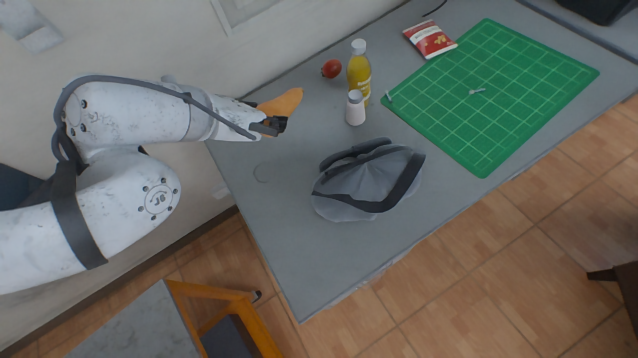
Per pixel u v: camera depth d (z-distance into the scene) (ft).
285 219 2.415
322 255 2.232
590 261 3.983
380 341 3.983
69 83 0.851
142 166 0.895
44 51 2.009
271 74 3.253
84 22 2.006
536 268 4.055
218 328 3.432
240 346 3.307
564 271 3.983
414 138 2.548
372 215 2.138
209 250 4.996
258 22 2.698
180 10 2.271
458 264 4.244
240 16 2.523
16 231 0.682
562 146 4.761
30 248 0.697
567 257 4.051
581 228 4.181
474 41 2.909
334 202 1.951
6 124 2.220
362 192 1.925
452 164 2.381
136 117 0.955
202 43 2.563
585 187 4.420
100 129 0.886
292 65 3.319
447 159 2.408
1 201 2.655
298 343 4.140
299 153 2.681
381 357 3.900
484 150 2.377
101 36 2.121
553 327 3.731
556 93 2.497
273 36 2.897
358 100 2.419
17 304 3.898
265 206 2.499
